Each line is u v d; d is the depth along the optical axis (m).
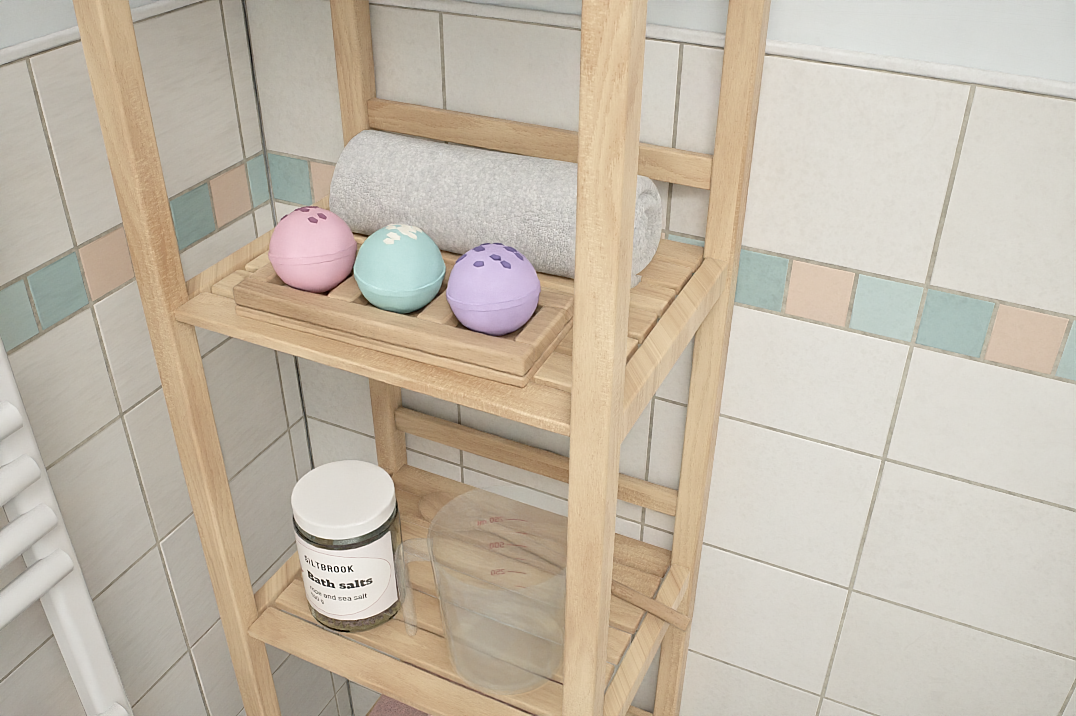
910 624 0.861
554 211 0.679
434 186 0.712
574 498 0.579
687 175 0.722
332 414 1.066
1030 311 0.679
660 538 0.942
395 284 0.613
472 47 0.771
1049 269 0.659
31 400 0.742
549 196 0.682
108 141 0.606
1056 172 0.627
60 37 0.686
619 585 0.869
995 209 0.656
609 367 0.521
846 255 0.719
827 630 0.906
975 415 0.736
